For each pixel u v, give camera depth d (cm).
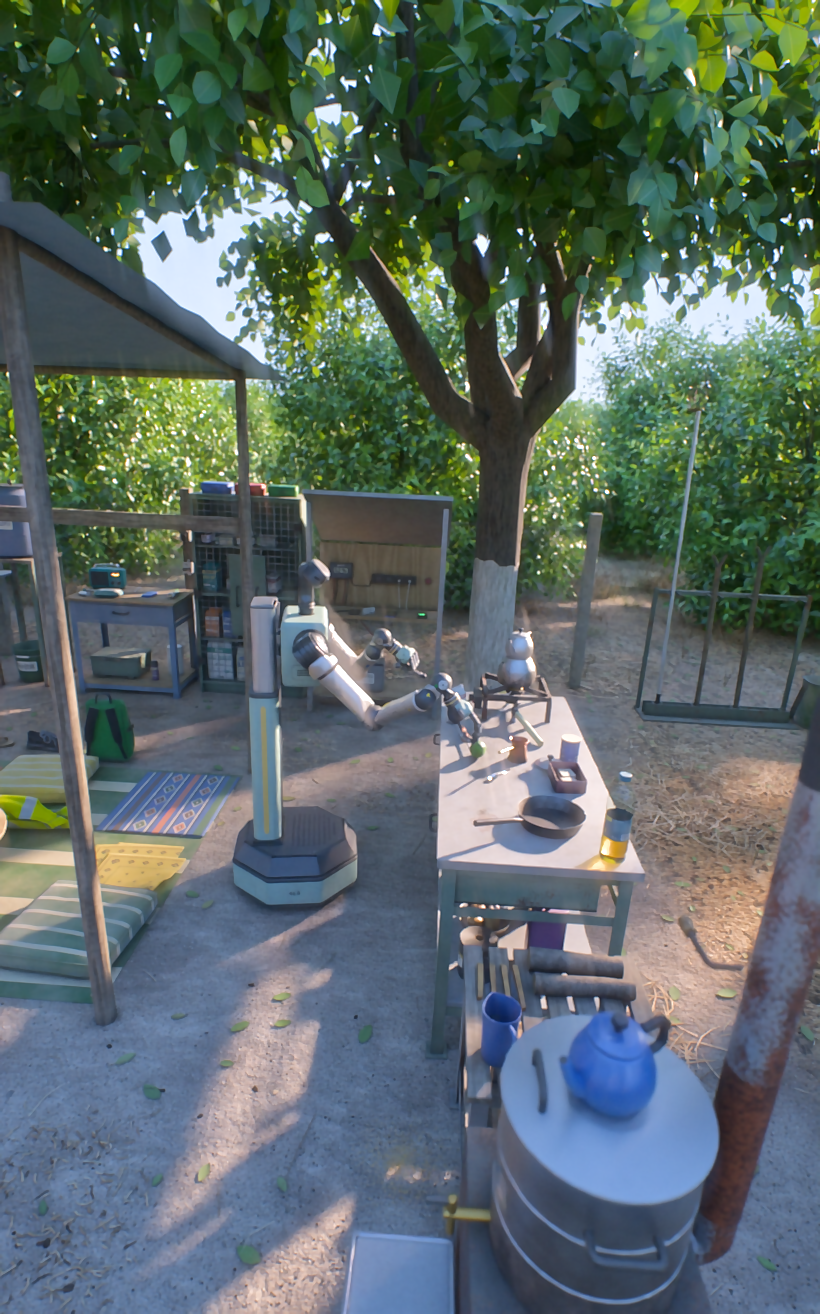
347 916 295.7
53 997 245.4
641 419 1197.0
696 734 507.3
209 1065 222.0
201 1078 217.3
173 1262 168.7
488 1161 123.7
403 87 276.6
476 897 210.3
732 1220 112.6
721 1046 238.6
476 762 266.3
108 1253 170.0
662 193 227.2
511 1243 102.5
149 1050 226.3
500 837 215.6
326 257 525.9
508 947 248.5
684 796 410.3
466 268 370.4
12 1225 174.9
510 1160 100.2
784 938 95.1
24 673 543.8
